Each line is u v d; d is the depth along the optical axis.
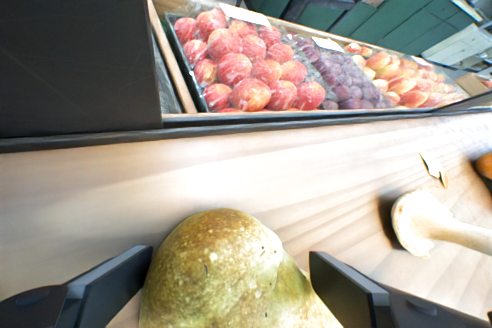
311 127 0.174
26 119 0.065
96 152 0.097
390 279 0.147
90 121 0.077
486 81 1.467
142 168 0.103
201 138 0.124
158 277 0.057
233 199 0.118
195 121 0.114
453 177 0.261
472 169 0.301
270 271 0.061
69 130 0.081
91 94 0.060
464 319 0.086
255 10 1.762
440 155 0.270
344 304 0.055
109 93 0.061
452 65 4.210
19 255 0.073
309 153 0.161
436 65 4.113
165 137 0.109
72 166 0.090
